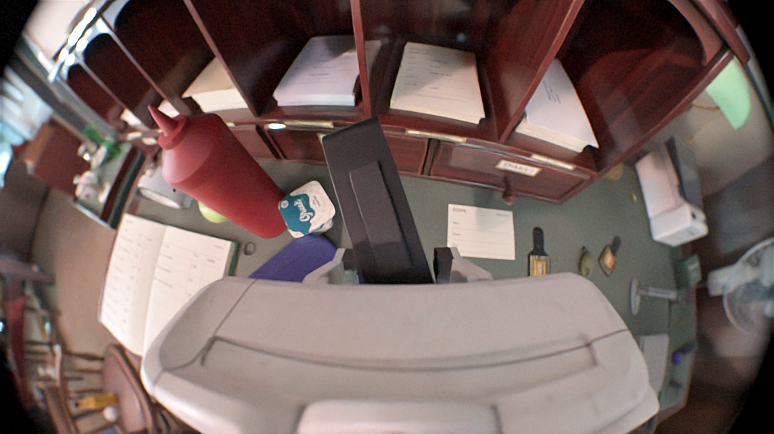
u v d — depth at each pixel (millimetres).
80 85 155
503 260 296
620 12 118
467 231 312
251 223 257
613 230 300
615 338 50
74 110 666
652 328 225
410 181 342
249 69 214
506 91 210
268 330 72
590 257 279
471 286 91
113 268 288
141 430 346
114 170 414
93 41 106
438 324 74
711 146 228
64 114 569
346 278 136
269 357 64
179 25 181
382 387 56
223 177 177
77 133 779
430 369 61
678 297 229
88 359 365
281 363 63
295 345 67
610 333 53
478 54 301
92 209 372
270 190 259
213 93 245
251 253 307
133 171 418
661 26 70
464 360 62
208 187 170
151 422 394
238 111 272
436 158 281
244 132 289
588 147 234
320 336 72
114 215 370
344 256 135
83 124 786
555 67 252
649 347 194
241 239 320
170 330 58
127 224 323
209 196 180
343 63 260
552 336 61
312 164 356
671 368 178
